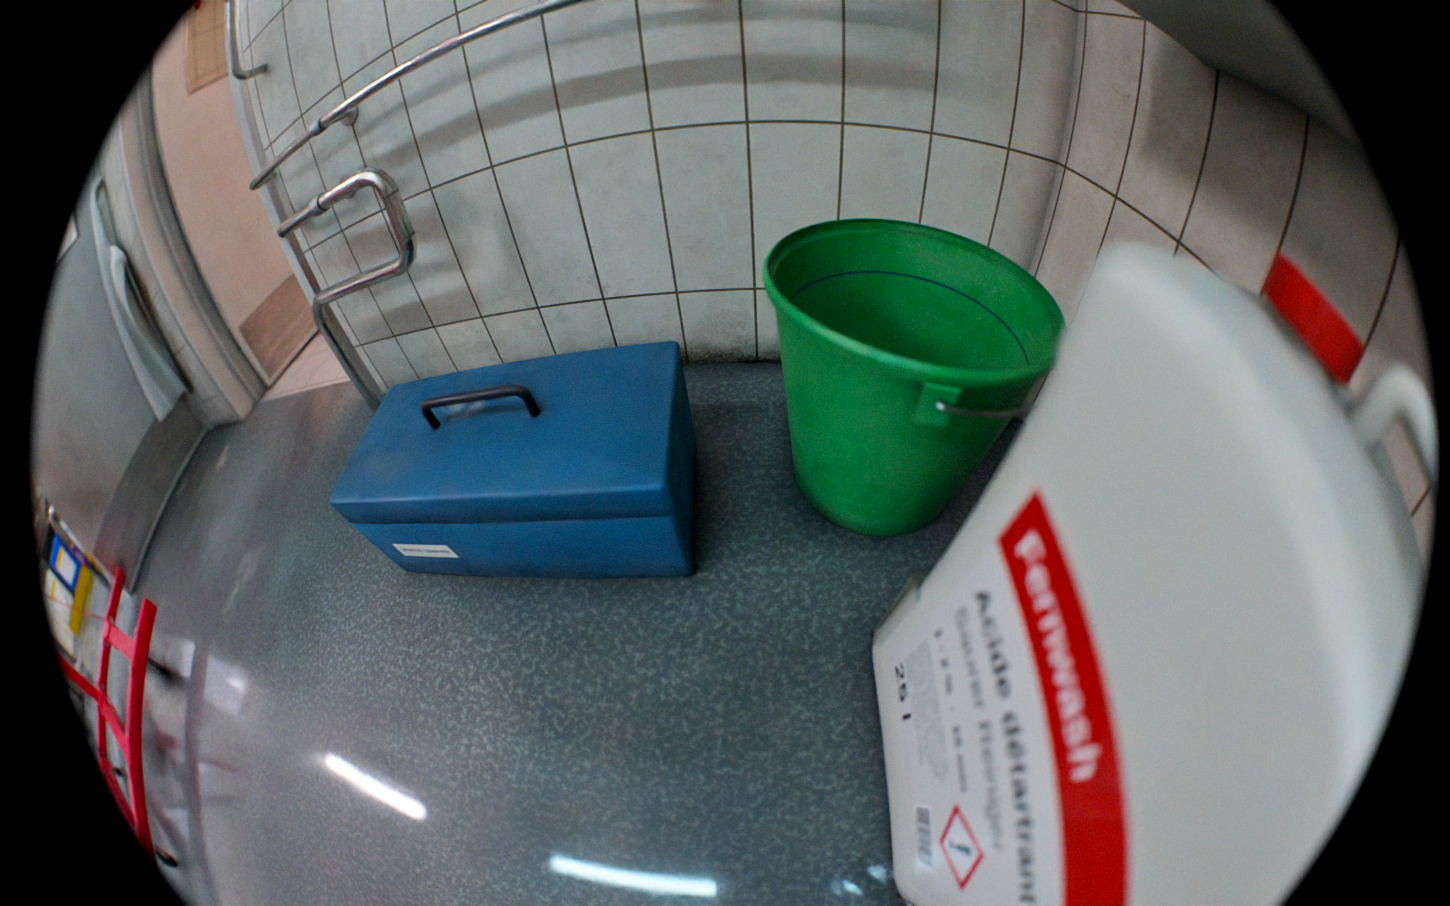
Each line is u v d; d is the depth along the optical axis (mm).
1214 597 58
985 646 188
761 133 446
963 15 281
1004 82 339
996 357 443
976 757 178
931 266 468
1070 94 319
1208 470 64
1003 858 123
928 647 265
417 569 490
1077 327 116
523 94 384
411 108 359
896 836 273
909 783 269
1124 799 69
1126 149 267
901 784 287
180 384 666
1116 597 100
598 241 566
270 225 775
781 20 327
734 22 331
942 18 292
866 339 564
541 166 469
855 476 420
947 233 434
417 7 237
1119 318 93
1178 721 60
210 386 717
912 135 426
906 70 359
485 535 414
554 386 452
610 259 589
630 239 565
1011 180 446
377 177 371
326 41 209
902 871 244
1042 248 501
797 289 463
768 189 506
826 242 456
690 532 485
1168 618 75
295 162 350
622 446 388
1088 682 107
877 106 403
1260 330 63
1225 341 59
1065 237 440
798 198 513
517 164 462
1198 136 154
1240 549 51
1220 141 129
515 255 574
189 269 473
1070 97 322
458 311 645
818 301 501
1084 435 120
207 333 626
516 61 345
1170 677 69
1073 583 124
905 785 278
